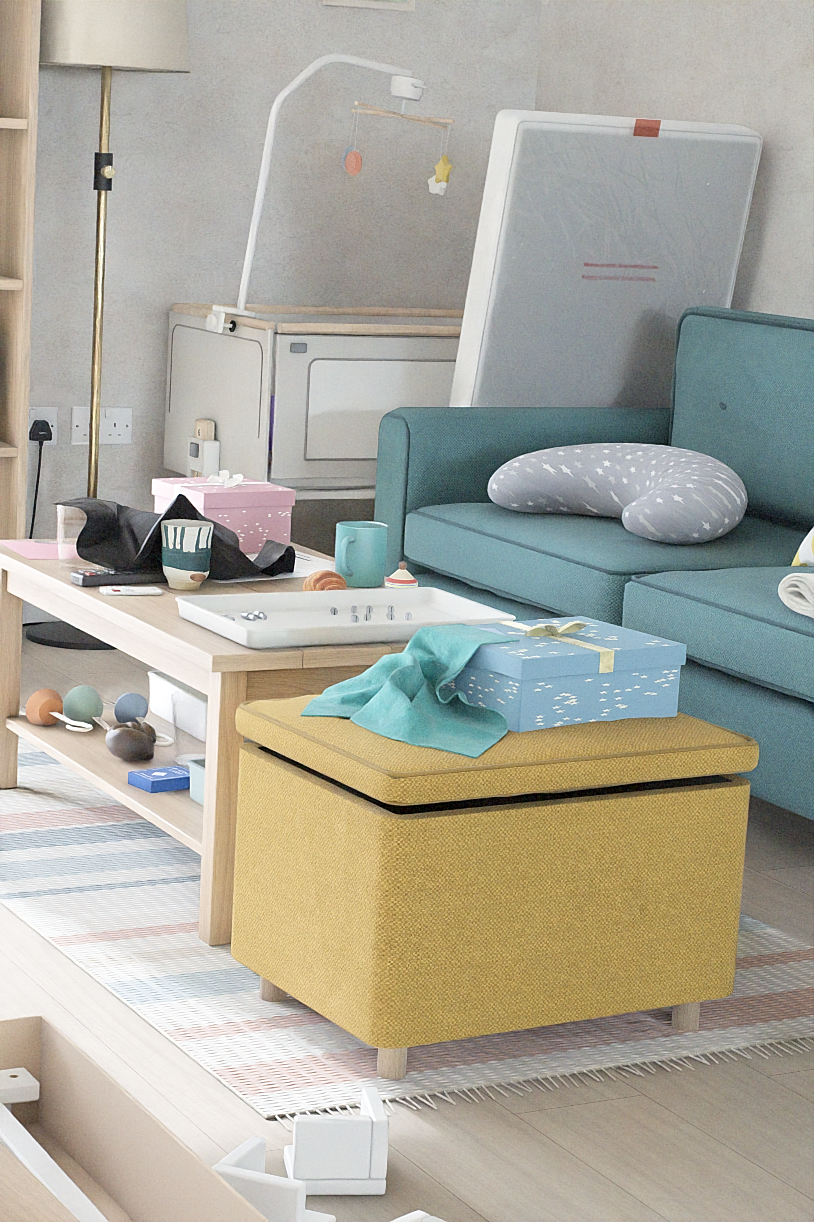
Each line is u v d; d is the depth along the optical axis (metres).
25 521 5.703
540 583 4.454
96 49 5.225
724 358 4.928
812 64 5.168
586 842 3.061
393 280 6.031
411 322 6.000
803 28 5.190
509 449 5.021
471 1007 3.015
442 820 2.945
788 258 5.263
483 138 6.076
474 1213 2.657
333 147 5.894
